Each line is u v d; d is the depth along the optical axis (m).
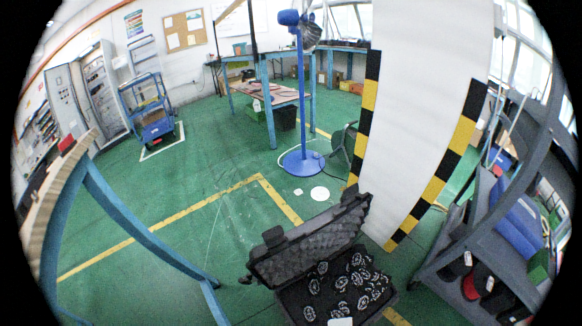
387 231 0.664
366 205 0.500
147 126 1.673
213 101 2.891
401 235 0.591
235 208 1.003
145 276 0.593
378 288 0.494
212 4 2.150
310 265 0.549
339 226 0.496
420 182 0.453
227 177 1.227
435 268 0.385
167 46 2.152
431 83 0.309
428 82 0.315
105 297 0.371
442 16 0.186
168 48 2.188
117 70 1.694
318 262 0.545
